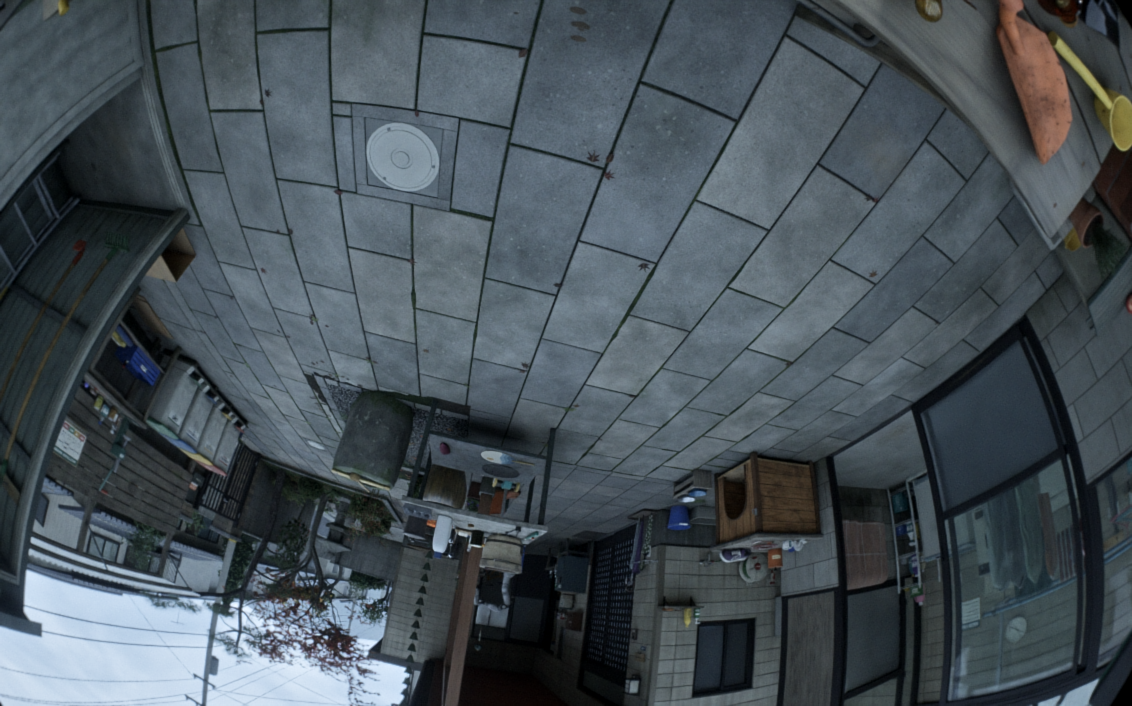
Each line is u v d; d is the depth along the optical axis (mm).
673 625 3345
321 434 3531
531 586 7604
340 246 1519
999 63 110
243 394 3097
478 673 6091
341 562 9942
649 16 763
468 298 1708
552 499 4086
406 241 1475
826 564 2278
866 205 1056
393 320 1894
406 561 7615
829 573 2214
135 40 580
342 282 1702
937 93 305
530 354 1990
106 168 1060
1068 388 806
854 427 2267
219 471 3251
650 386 2102
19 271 791
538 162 1161
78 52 333
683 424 2411
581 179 1195
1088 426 631
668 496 3648
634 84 924
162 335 2443
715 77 865
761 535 2275
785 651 2257
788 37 722
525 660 6980
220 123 1010
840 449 2551
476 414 2615
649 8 745
